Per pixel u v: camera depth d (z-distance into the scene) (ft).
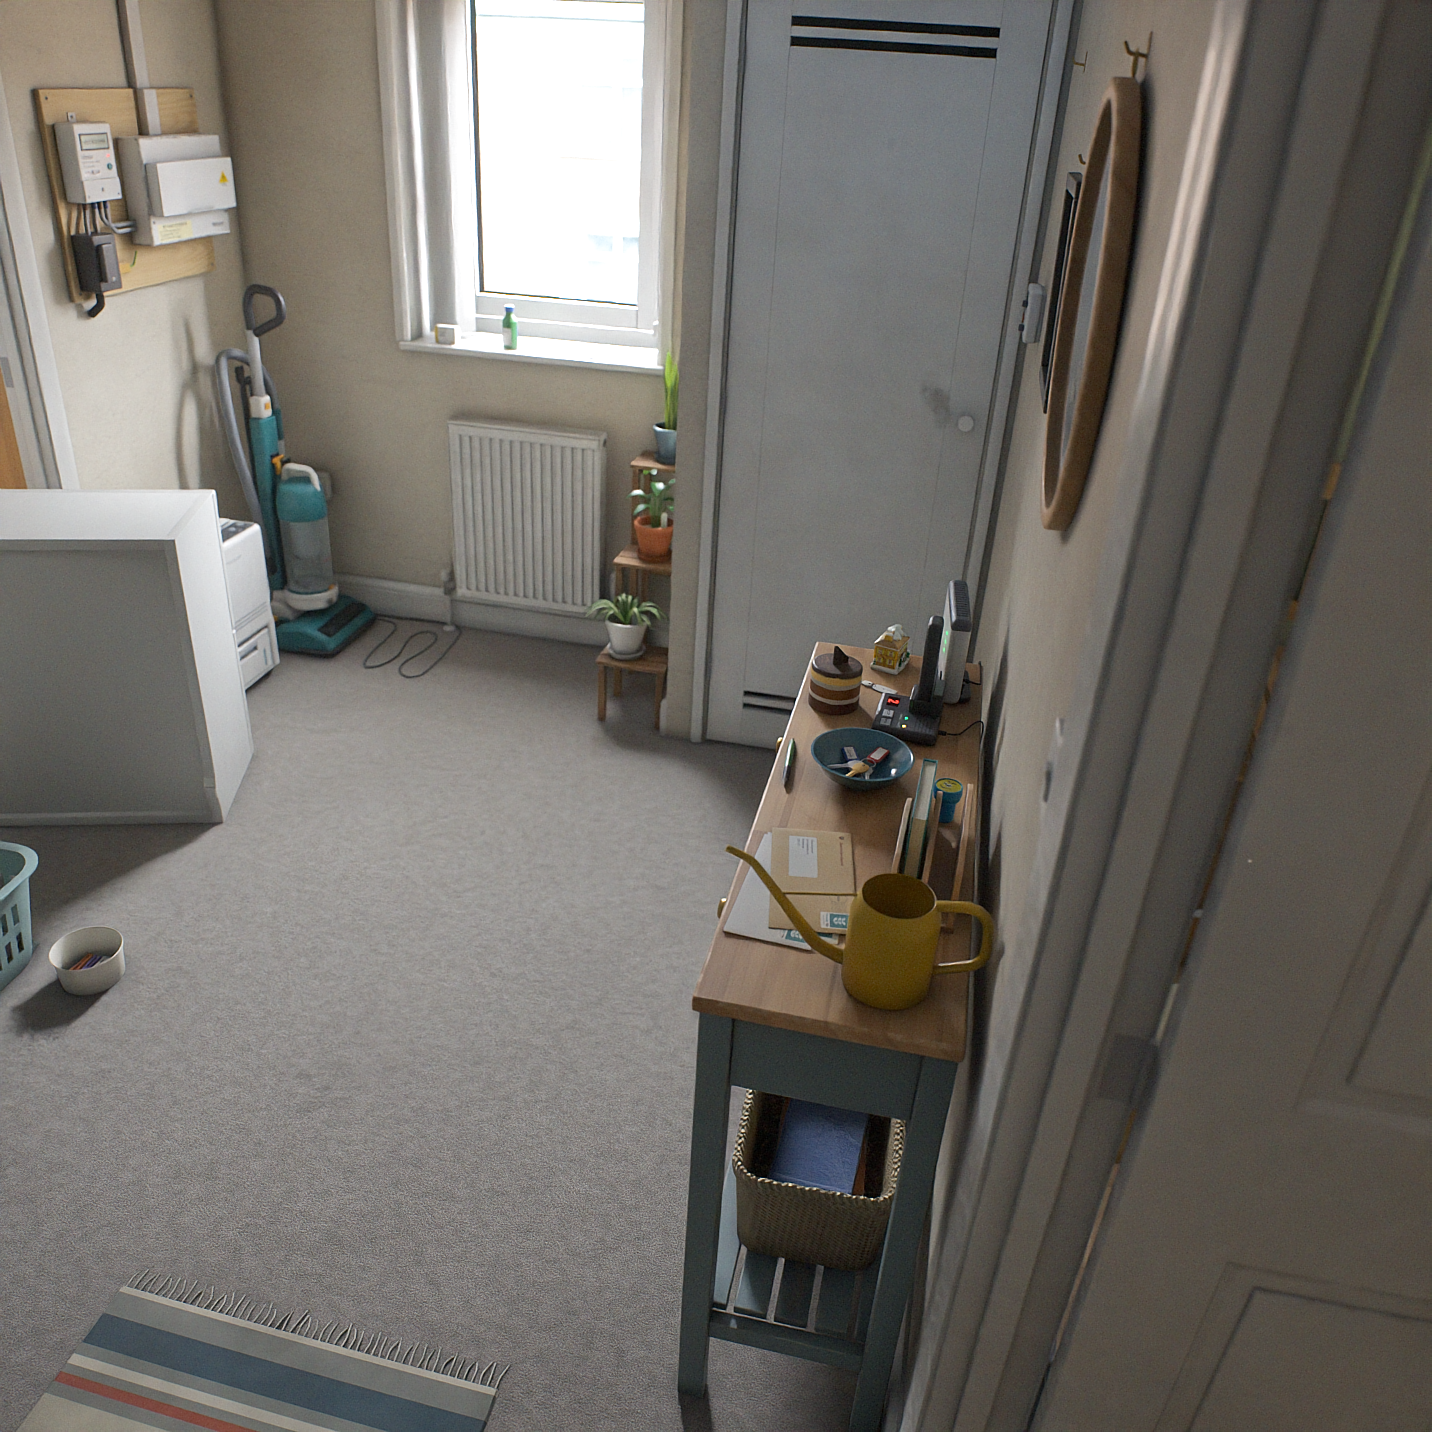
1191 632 2.588
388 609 13.341
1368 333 2.286
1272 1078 2.966
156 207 9.976
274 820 9.682
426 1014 7.807
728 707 10.986
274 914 8.622
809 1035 4.376
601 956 8.424
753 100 8.566
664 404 11.598
